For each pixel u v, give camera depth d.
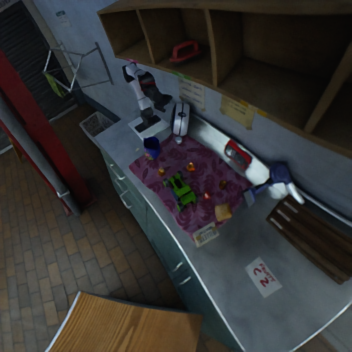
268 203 0.237
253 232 0.240
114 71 1.600
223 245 0.322
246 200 0.313
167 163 0.794
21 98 1.196
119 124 1.245
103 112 2.638
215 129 0.621
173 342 0.212
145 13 0.529
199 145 0.704
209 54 0.440
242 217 0.316
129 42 0.879
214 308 0.193
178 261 0.536
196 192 0.575
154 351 0.228
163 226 0.643
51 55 2.859
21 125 1.221
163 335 0.261
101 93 2.304
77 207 1.694
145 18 0.539
